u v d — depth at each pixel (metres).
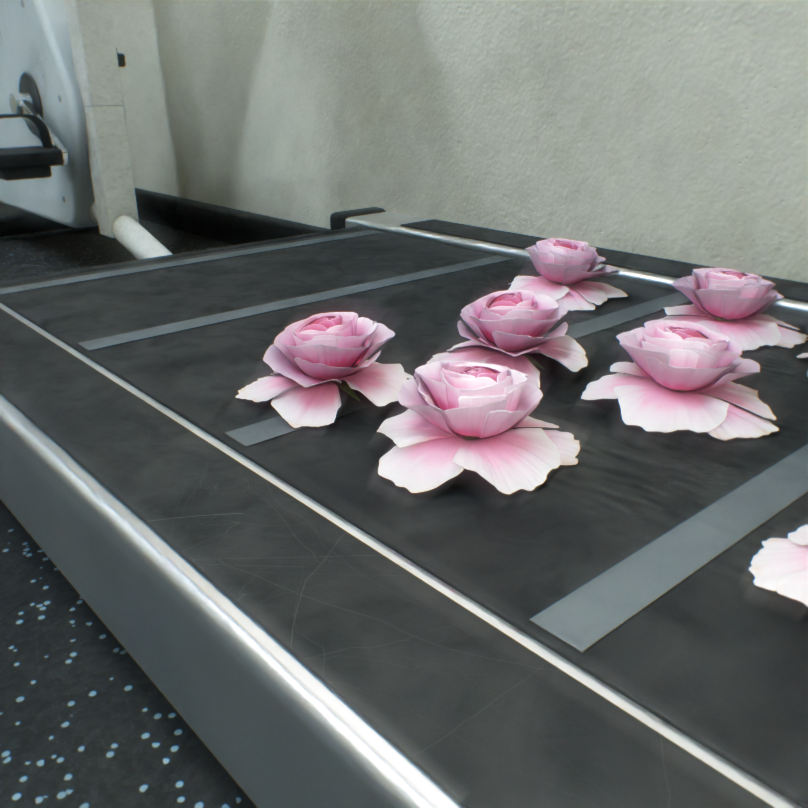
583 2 0.976
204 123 1.740
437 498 0.381
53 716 0.458
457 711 0.241
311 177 1.492
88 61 1.200
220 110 1.676
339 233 1.035
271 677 0.263
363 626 0.279
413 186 1.288
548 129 1.062
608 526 0.356
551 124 1.057
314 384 0.459
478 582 0.318
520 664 0.260
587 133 1.019
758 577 0.315
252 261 0.881
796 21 0.802
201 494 0.369
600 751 0.226
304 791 0.264
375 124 1.320
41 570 0.595
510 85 1.091
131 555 0.342
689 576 0.320
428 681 0.253
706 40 0.875
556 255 0.697
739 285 0.588
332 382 0.496
